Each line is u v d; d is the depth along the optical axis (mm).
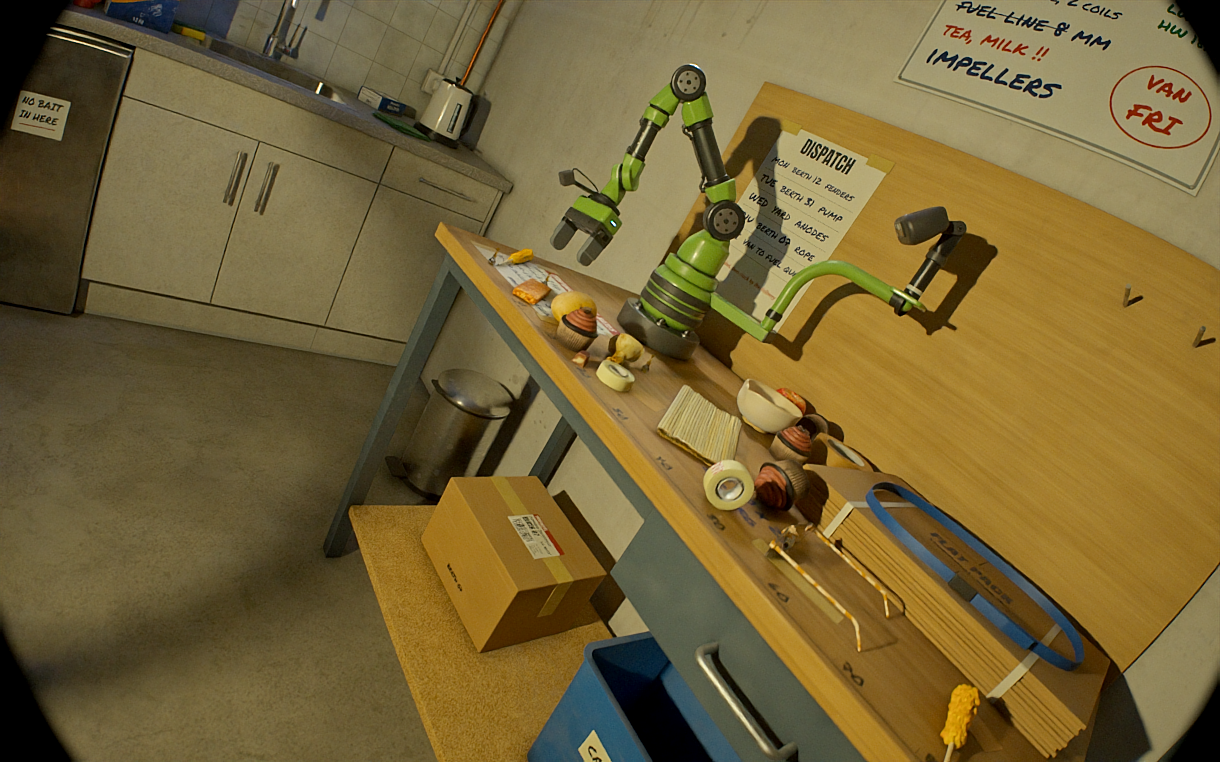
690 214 1500
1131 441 800
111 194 1483
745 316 1111
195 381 1694
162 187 1555
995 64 1017
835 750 488
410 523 1420
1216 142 743
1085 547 823
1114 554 793
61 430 1262
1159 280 796
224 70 1454
